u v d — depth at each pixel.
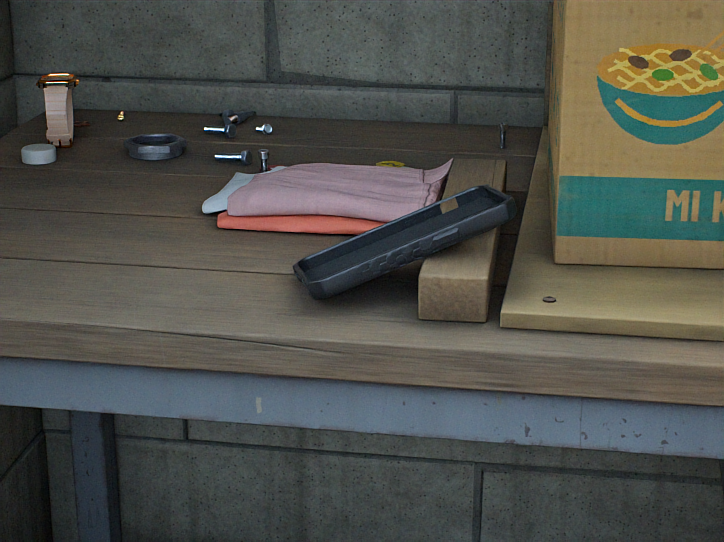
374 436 1.611
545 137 1.353
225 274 1.018
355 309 0.952
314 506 1.654
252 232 1.113
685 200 0.976
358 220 1.101
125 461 1.677
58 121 1.334
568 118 0.966
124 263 1.043
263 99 1.502
